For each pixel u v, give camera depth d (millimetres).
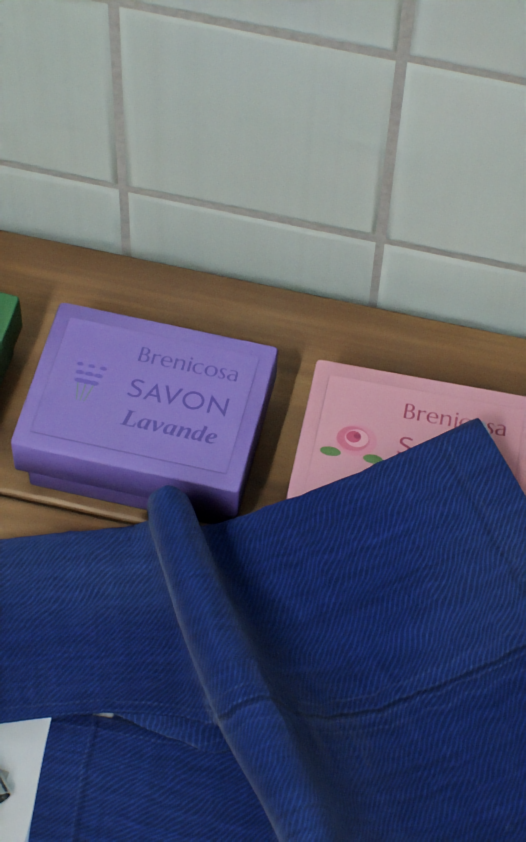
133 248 1061
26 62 959
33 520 954
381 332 1017
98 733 893
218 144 976
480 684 907
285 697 868
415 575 909
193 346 957
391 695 905
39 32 939
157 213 1032
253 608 912
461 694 905
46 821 868
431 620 911
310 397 944
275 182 989
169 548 869
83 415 935
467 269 1010
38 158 1016
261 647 891
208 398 942
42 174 1028
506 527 899
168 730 889
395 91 919
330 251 1024
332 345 1012
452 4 865
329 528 908
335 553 911
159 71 943
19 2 926
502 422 939
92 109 976
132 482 930
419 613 912
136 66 943
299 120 948
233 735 839
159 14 913
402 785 880
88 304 1021
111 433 930
